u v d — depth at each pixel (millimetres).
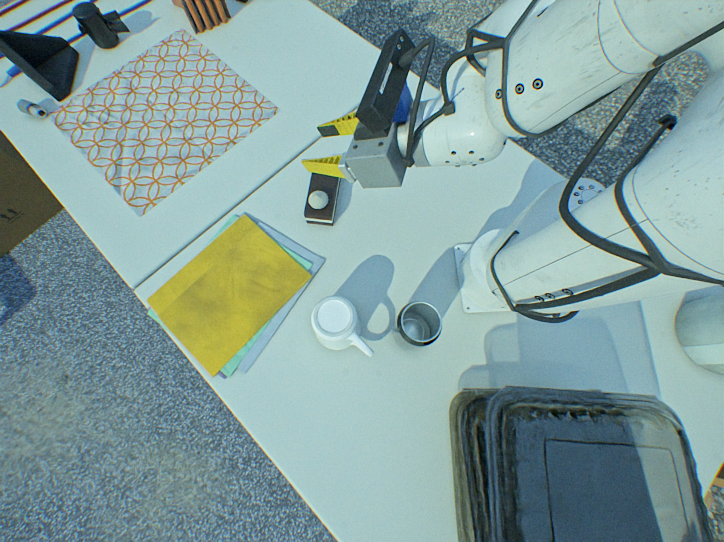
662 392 543
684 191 156
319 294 602
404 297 599
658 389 544
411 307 538
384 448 519
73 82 775
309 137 718
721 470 833
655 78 1735
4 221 1351
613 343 569
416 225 646
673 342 569
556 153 1584
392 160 400
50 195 1426
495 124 308
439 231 641
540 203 362
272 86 766
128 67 788
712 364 533
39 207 1421
